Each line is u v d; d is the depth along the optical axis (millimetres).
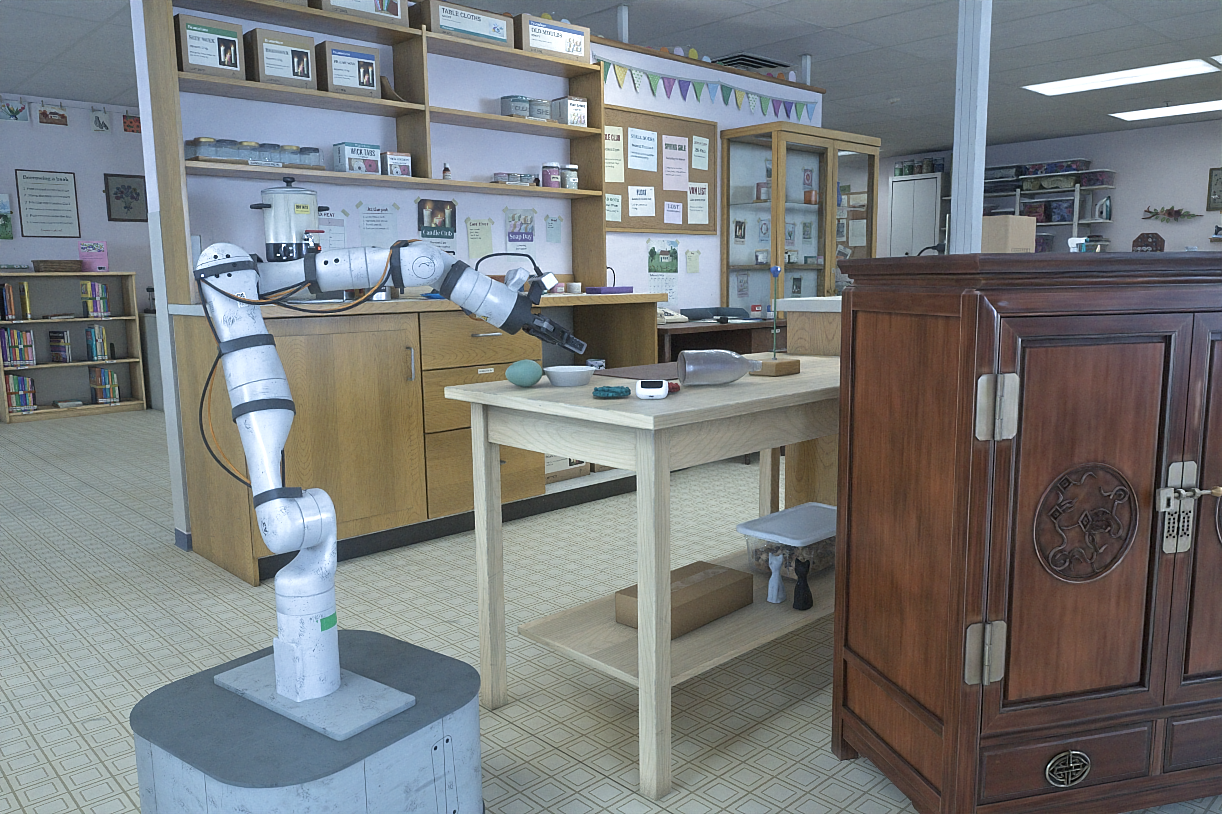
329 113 3545
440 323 3294
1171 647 1525
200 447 3151
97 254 6814
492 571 2033
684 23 4952
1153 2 4679
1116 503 1458
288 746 1334
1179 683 1540
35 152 6656
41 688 2219
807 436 1956
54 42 5168
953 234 2357
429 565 3133
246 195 3357
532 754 1881
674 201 4903
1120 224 9037
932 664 1518
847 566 1781
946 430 1448
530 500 3755
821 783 1759
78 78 6081
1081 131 8977
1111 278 1413
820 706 2073
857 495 1735
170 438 3334
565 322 4456
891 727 1656
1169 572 1502
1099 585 1473
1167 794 1573
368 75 3432
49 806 1717
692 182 4986
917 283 1518
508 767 1832
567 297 3646
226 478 3005
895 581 1618
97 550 3362
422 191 3859
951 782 1468
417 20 3631
